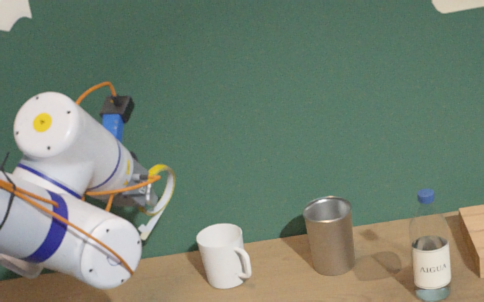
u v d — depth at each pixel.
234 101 1.909
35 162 1.485
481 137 2.018
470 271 1.912
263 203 2.032
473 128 2.005
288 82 1.903
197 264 2.021
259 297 1.907
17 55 1.809
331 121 1.957
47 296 1.977
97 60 1.833
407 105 1.960
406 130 1.988
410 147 2.009
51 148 1.457
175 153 1.949
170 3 1.796
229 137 1.947
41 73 1.832
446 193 2.076
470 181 2.068
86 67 1.837
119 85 1.863
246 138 1.952
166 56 1.846
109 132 1.584
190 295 1.934
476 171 2.058
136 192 1.688
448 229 2.039
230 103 1.910
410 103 1.959
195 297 1.927
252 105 1.918
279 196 2.028
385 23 1.868
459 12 1.875
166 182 1.979
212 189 2.001
